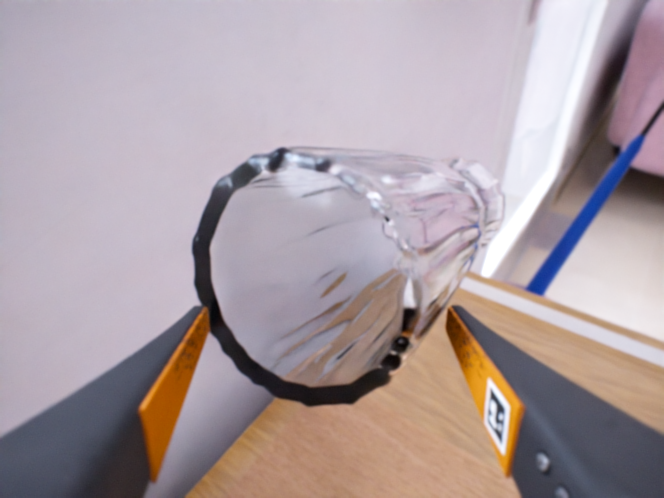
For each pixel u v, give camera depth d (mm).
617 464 79
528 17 810
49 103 221
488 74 736
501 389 107
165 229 304
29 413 267
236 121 324
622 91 1788
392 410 388
